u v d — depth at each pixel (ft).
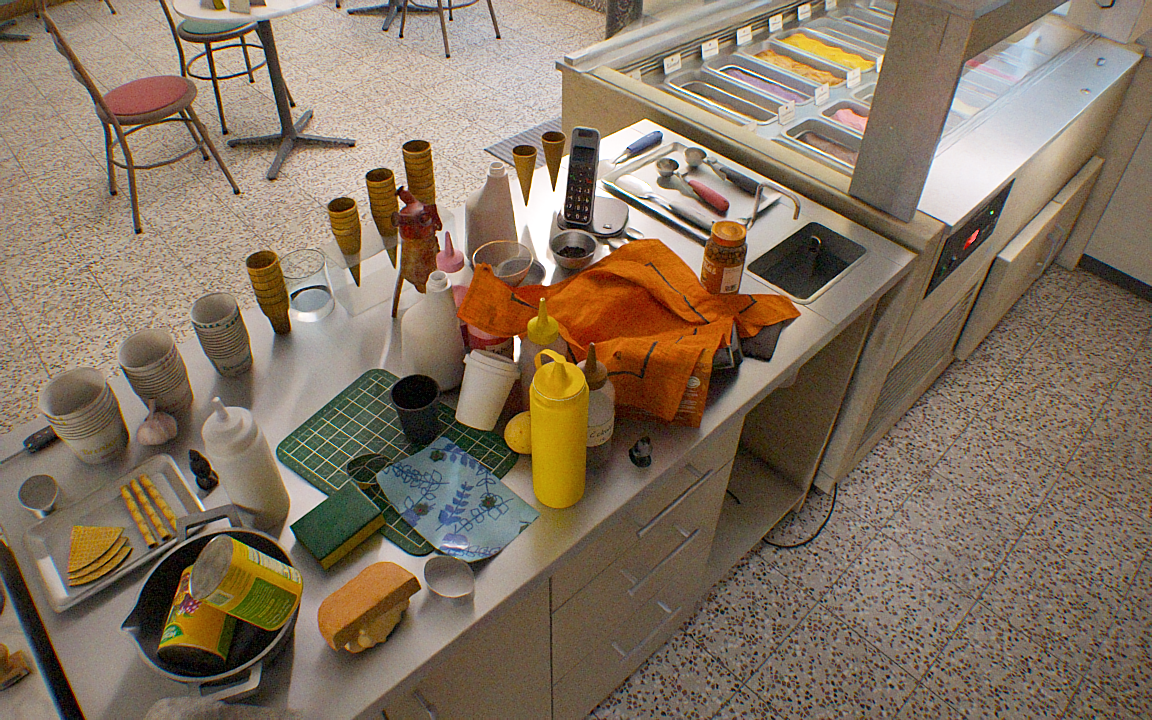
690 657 5.874
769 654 5.885
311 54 14.173
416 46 14.388
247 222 10.116
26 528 3.255
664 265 4.663
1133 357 8.354
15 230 10.020
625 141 5.788
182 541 3.043
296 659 2.870
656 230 4.948
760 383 3.971
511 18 15.447
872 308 5.204
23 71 13.970
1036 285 9.297
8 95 13.188
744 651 5.906
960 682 5.672
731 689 5.681
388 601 2.905
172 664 2.732
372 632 2.887
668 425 3.763
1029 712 5.476
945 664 5.785
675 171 5.308
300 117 12.295
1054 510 6.836
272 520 3.272
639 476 3.539
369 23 15.295
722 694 5.653
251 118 12.295
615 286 4.298
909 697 5.602
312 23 15.350
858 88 7.173
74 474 3.483
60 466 3.515
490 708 3.850
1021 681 5.658
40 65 14.149
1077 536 6.622
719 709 5.573
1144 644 5.838
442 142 11.659
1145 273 8.774
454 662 3.255
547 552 3.244
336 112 12.408
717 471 4.398
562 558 3.263
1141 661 5.733
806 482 6.564
